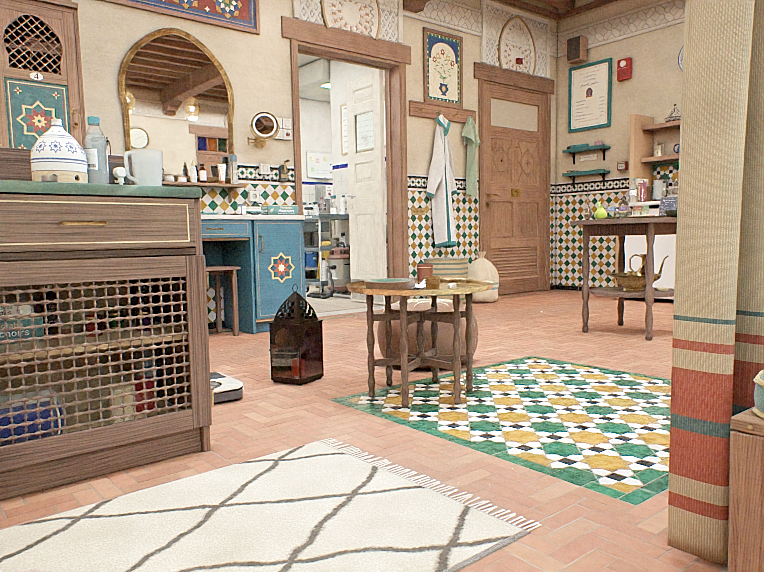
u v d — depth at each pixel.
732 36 1.131
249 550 1.296
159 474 1.740
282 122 4.735
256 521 1.425
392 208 5.662
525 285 6.749
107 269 1.685
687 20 1.247
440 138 5.668
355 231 6.031
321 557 1.261
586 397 2.456
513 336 3.924
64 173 1.770
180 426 1.837
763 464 0.945
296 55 4.791
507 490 1.586
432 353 2.675
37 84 3.292
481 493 1.569
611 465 1.744
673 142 5.962
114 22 3.976
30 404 1.735
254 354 3.481
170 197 1.804
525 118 6.623
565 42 6.773
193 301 1.840
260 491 1.592
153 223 1.759
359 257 6.024
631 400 2.409
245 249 4.214
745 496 0.968
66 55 3.364
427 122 5.713
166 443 1.854
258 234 4.169
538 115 6.736
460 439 1.980
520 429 2.072
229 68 4.474
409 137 5.585
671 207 4.030
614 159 6.434
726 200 1.153
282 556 1.268
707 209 1.174
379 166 5.681
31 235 1.572
